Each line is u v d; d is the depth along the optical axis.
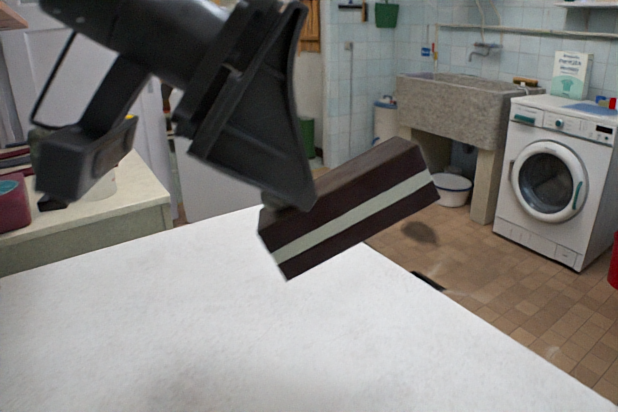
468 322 0.489
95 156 0.209
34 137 0.674
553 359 1.486
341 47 3.222
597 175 1.780
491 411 0.365
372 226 0.270
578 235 1.937
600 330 1.608
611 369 1.405
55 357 0.436
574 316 1.709
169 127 4.503
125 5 0.197
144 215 0.779
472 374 0.411
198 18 0.210
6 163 1.022
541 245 2.152
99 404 0.379
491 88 2.686
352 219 0.268
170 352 0.453
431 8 3.052
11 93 1.930
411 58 3.392
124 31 0.204
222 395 0.398
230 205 2.670
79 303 0.533
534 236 2.181
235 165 0.237
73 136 0.202
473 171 3.153
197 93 0.213
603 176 1.754
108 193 0.803
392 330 0.484
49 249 0.691
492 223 2.589
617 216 2.091
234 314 0.518
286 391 0.403
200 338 0.476
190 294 0.557
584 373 1.402
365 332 0.482
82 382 0.404
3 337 0.462
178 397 0.393
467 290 1.949
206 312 0.522
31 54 1.902
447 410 0.371
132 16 0.200
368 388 0.404
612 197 1.909
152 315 0.514
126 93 0.228
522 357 0.427
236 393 0.400
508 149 2.194
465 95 2.350
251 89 0.223
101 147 0.217
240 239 0.699
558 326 1.659
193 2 0.211
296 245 0.270
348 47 3.206
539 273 2.044
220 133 0.228
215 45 0.206
